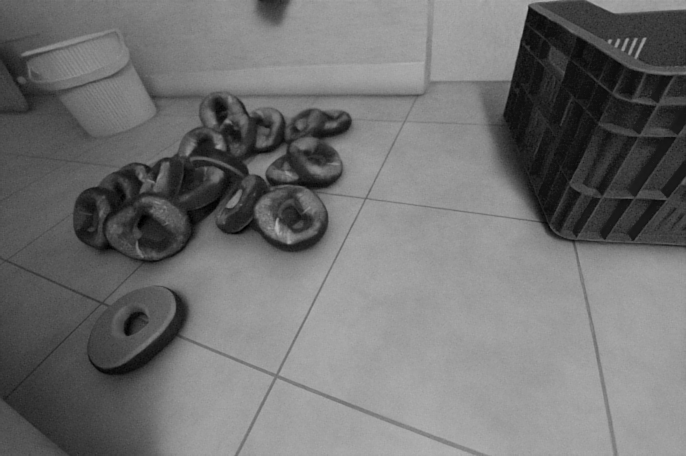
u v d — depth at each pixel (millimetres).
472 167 514
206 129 597
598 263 340
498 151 540
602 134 283
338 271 385
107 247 469
